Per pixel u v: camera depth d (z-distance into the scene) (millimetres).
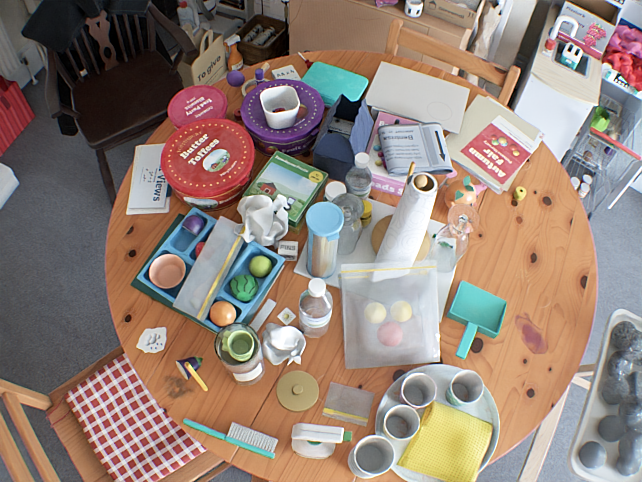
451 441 1009
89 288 1974
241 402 1056
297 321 1145
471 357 1114
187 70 2237
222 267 1145
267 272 1168
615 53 1840
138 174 1310
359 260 1209
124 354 1372
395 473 993
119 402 1319
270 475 986
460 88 1427
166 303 1143
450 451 1001
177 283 1126
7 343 1842
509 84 1483
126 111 1829
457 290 1173
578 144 1901
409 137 1295
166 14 2706
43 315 1909
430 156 1274
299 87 1344
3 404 1721
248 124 1278
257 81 1403
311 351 1114
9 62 2255
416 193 1019
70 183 2210
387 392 1056
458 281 1200
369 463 897
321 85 1397
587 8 1824
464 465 983
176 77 1911
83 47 1807
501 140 1386
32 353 1831
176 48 2637
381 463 897
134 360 1087
